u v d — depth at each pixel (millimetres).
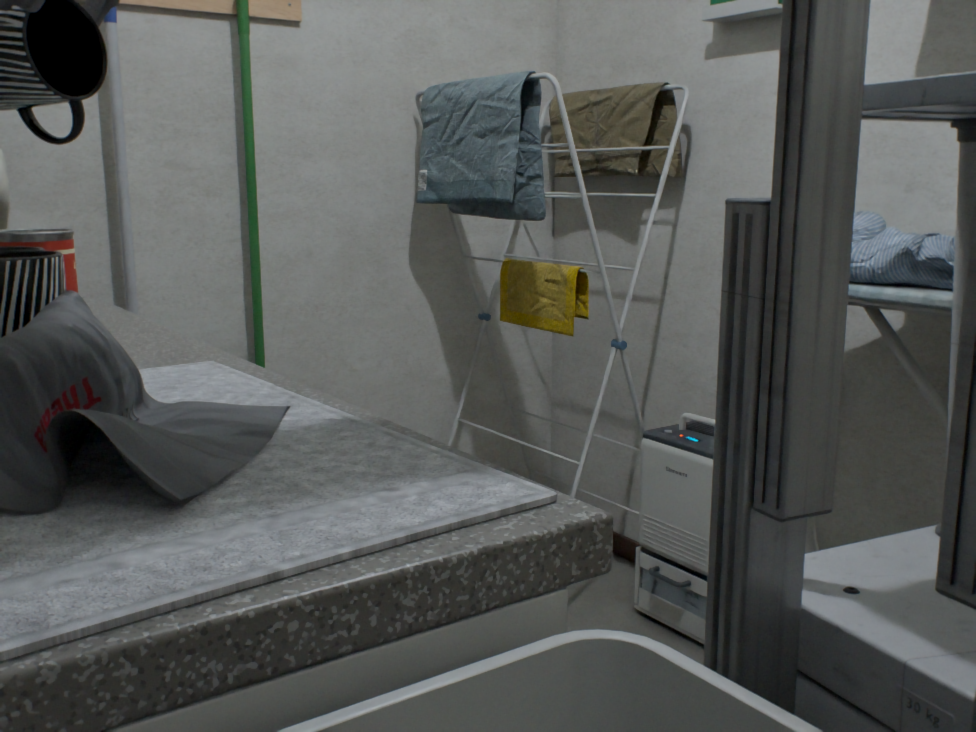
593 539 461
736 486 914
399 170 2501
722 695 384
